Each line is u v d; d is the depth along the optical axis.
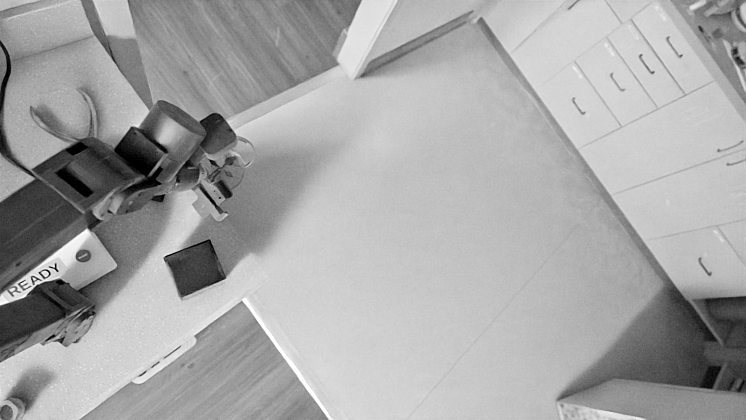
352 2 2.238
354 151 1.985
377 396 1.706
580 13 2.048
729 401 1.610
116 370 0.667
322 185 1.872
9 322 0.463
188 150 0.465
